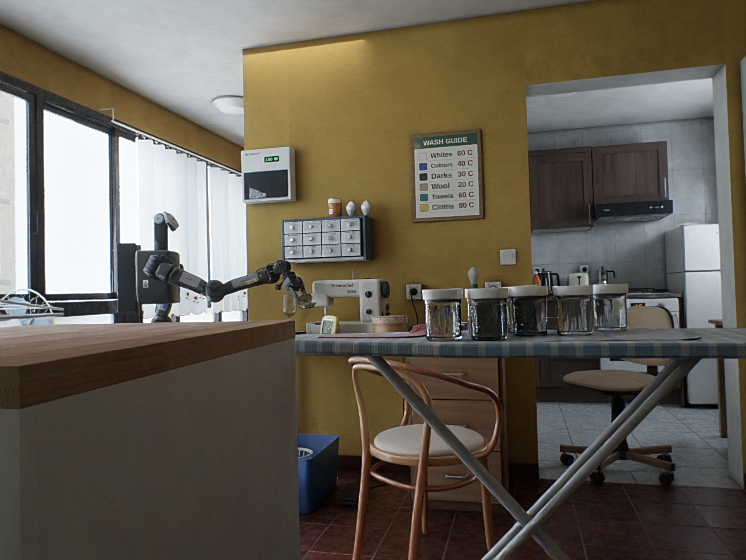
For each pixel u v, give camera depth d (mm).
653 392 1201
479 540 2290
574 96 4500
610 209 4913
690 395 4585
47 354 612
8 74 3124
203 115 4732
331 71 3337
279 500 1134
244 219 5542
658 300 4659
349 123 3304
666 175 4932
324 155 3337
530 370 3036
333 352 1280
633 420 1199
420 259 3189
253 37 3323
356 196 3285
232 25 3168
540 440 3762
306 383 3336
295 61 3392
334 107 3328
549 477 3026
